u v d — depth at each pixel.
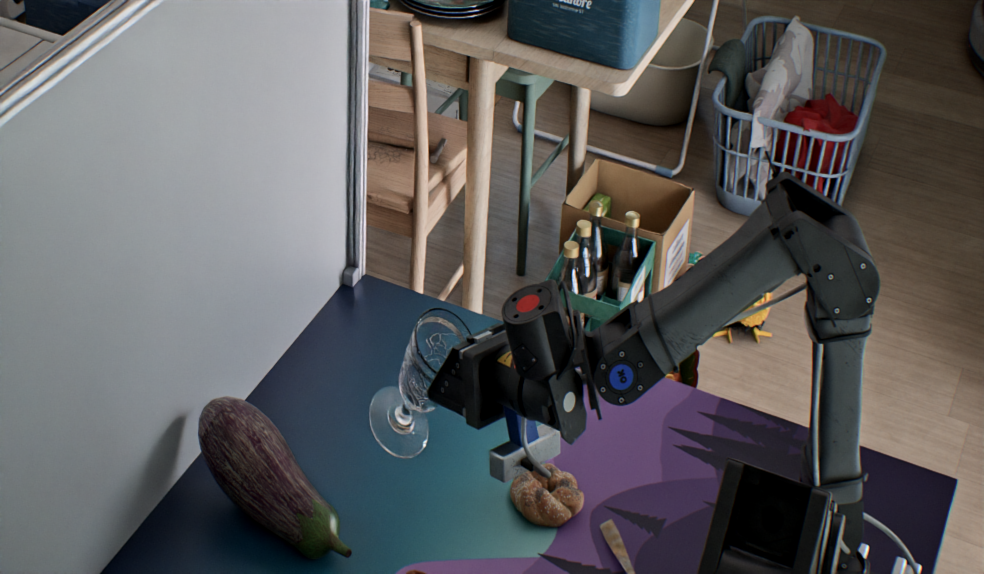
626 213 4.094
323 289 2.499
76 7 4.133
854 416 1.819
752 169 4.622
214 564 2.069
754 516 1.410
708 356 4.147
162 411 2.122
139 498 2.109
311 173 2.388
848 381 1.802
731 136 4.793
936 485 2.205
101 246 1.920
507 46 3.624
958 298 4.361
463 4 3.726
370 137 3.927
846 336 1.773
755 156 4.599
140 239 1.995
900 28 5.617
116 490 2.054
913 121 5.110
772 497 1.407
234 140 2.162
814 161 4.527
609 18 3.513
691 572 2.069
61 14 4.163
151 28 1.931
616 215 4.466
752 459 2.242
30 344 1.827
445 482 2.197
